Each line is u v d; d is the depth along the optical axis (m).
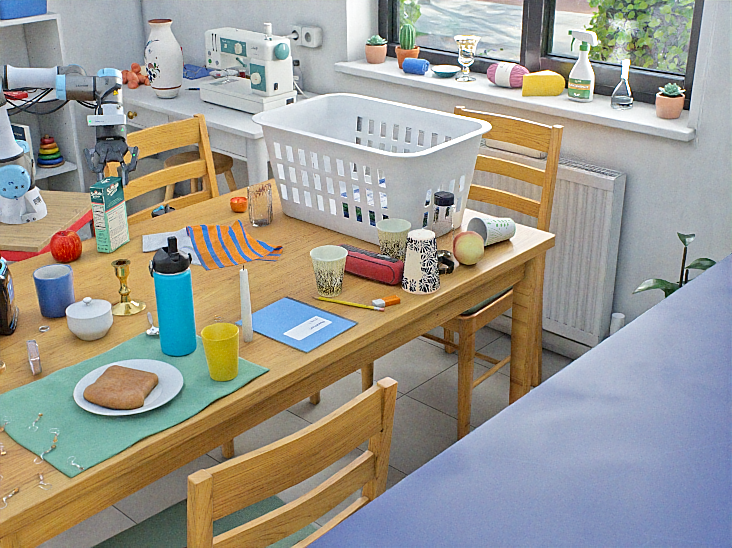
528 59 3.353
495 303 2.838
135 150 2.443
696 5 2.892
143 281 2.278
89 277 2.302
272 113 2.626
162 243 2.451
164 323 1.913
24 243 2.493
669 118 2.947
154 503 2.711
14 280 2.292
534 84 3.212
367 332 2.033
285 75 3.592
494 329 3.633
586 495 1.268
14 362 1.934
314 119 2.750
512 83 3.304
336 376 2.061
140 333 2.040
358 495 2.732
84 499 1.645
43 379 1.861
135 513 2.672
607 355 1.605
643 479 1.298
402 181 2.313
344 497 1.582
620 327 3.167
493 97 3.255
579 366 1.573
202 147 3.086
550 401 1.477
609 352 1.614
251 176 3.521
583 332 3.240
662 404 1.467
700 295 1.808
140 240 2.509
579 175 3.058
